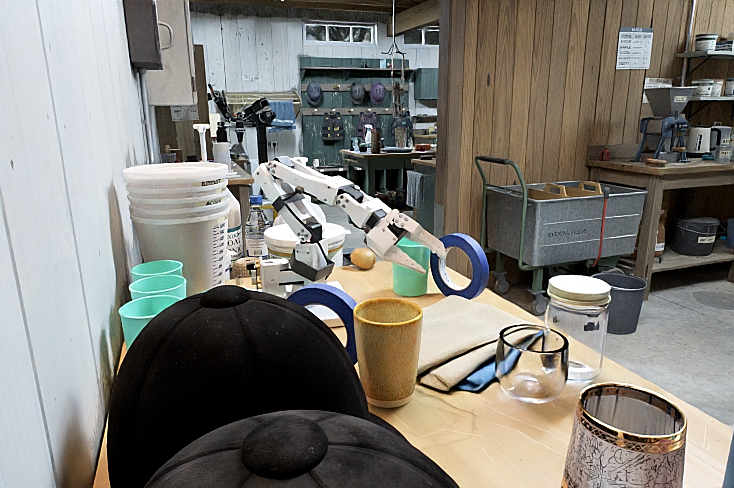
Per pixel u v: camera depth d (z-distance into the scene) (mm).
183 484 246
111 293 722
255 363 400
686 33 3622
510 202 3034
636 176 3234
